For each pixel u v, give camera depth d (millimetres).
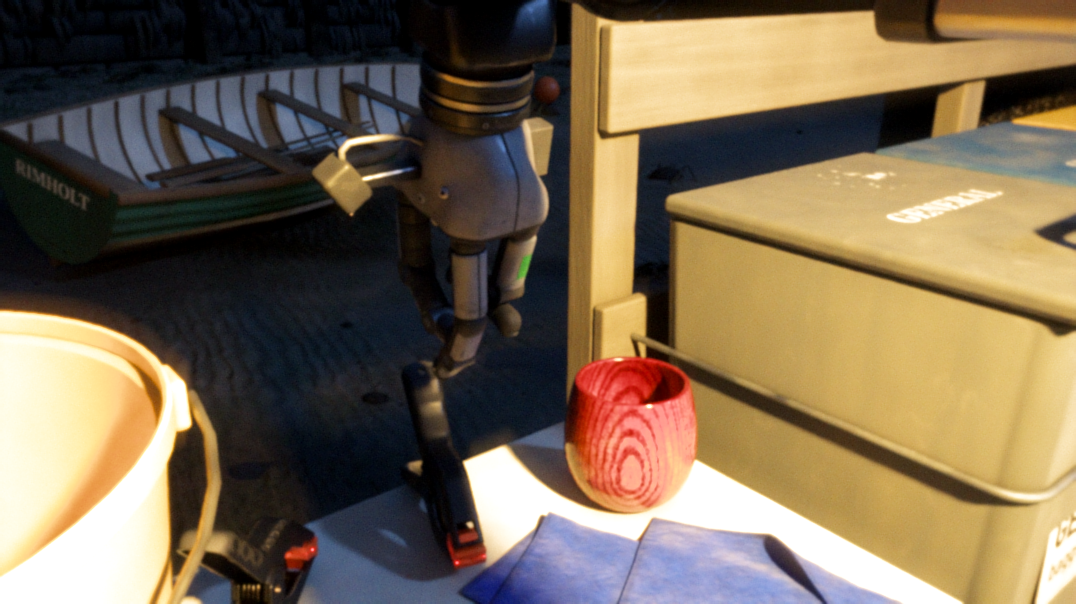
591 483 652
